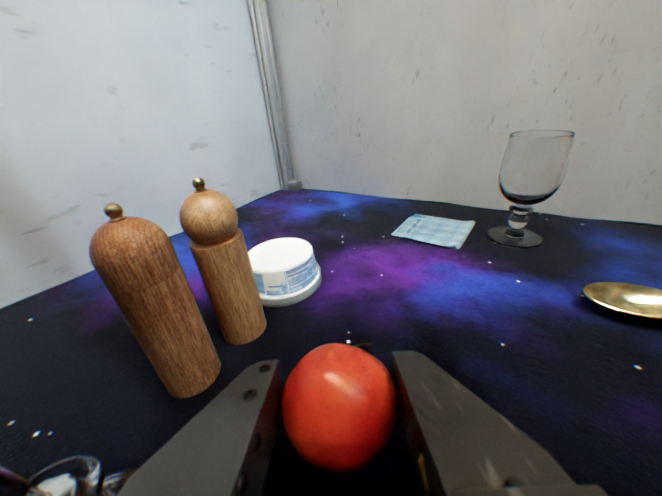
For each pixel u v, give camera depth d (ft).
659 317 0.805
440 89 1.646
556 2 1.243
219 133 1.961
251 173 2.291
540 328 0.875
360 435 0.358
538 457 0.254
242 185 2.224
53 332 1.059
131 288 0.582
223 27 1.844
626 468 0.547
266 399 0.367
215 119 1.915
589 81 1.301
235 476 0.258
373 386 0.388
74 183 1.363
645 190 1.368
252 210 2.137
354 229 1.663
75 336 1.028
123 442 0.674
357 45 1.766
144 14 1.473
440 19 1.500
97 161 1.426
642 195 1.382
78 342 0.999
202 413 0.345
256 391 0.372
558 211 1.589
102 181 1.460
